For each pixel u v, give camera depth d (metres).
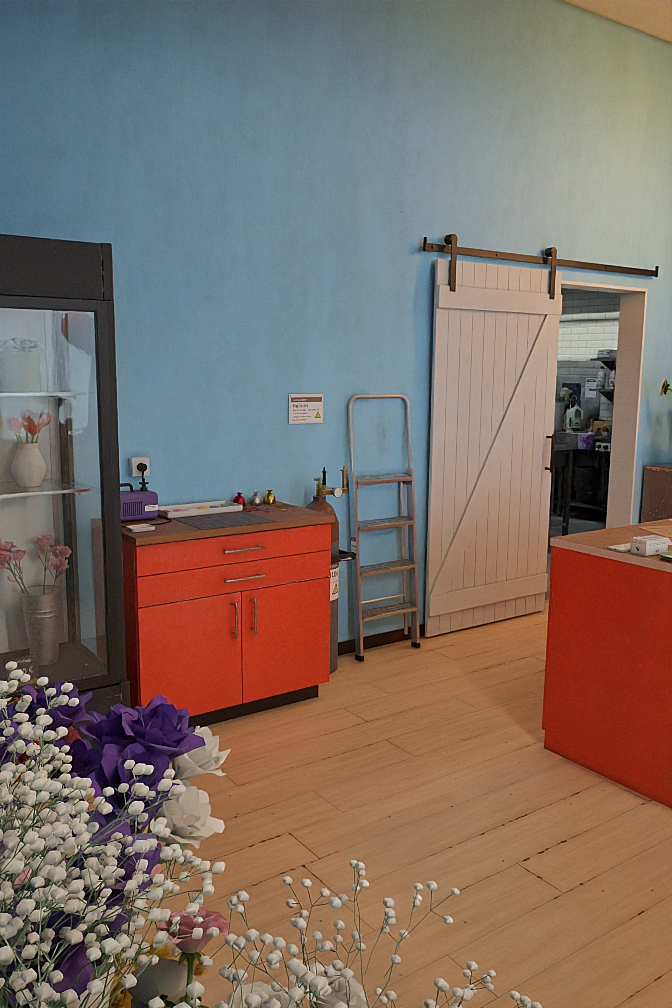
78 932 0.369
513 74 4.854
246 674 3.774
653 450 6.138
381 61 4.325
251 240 4.042
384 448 4.691
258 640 3.785
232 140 3.914
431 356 4.794
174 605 3.519
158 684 3.527
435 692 4.185
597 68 5.247
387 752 3.531
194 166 3.826
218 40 3.808
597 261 5.498
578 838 2.902
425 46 4.470
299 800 3.135
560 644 3.463
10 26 3.311
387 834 2.914
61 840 0.471
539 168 5.078
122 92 3.595
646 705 3.153
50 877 0.346
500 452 5.114
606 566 3.244
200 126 3.816
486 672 4.466
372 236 4.444
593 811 3.080
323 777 3.311
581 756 3.425
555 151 5.136
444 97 4.590
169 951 1.614
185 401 3.961
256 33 3.909
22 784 0.461
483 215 4.872
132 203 3.686
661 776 3.127
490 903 2.546
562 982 2.222
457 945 2.360
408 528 4.797
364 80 4.282
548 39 4.974
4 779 0.406
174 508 3.978
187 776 0.689
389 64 4.355
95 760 0.685
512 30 4.804
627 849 2.839
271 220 4.089
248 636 3.752
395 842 2.866
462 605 5.109
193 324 3.930
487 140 4.811
